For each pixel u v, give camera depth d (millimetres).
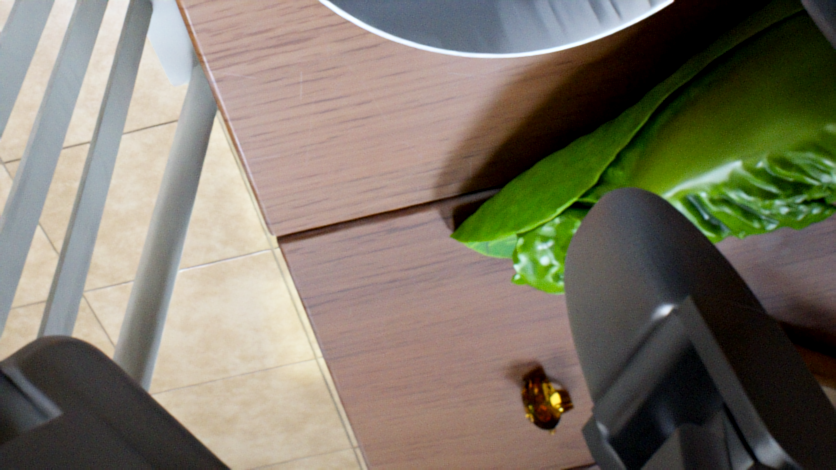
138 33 738
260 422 1909
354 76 359
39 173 597
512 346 463
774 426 120
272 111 366
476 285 434
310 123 371
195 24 340
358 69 357
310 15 341
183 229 692
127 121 1433
